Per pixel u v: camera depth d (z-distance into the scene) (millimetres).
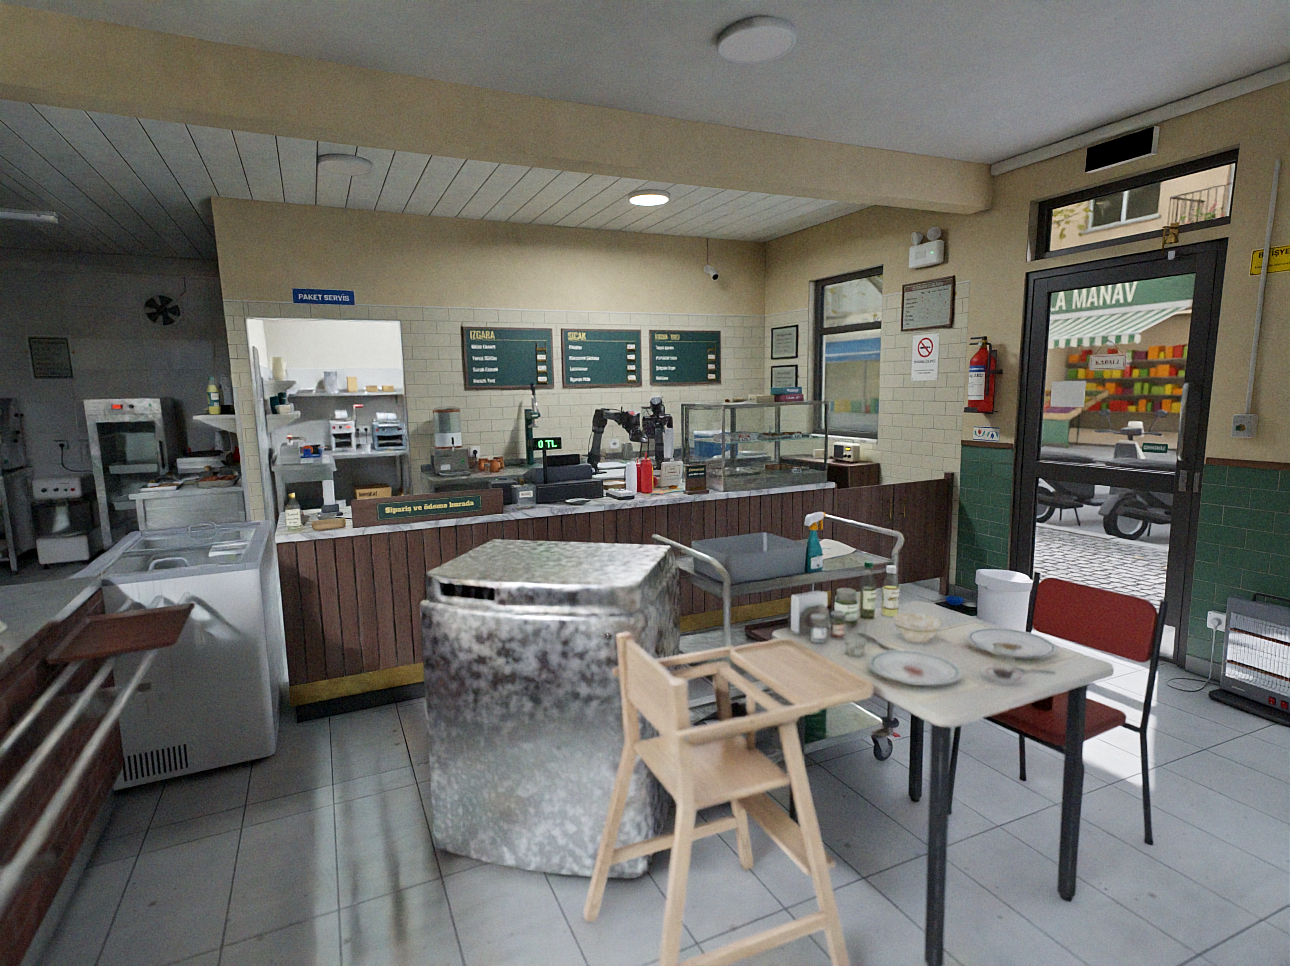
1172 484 3778
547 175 4516
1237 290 3444
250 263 5047
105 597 2682
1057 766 2871
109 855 2458
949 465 5030
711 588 2532
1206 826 2496
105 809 2635
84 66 2615
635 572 2240
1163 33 2884
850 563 2807
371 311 5411
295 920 2128
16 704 1855
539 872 2298
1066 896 2139
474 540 3582
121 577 2695
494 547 2631
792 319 6509
